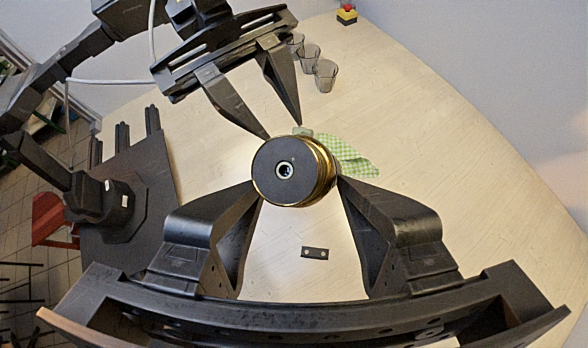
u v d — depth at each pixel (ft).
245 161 1.859
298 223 1.535
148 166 1.717
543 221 1.223
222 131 2.053
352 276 1.284
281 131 2.004
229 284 0.237
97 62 1.837
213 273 0.198
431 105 2.032
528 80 1.310
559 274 0.944
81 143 5.252
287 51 0.615
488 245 1.239
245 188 0.343
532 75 1.261
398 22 2.437
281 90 0.688
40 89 0.545
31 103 0.518
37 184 4.434
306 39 2.757
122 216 1.341
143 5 0.588
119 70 2.069
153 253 1.289
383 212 0.236
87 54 0.594
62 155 5.035
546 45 1.065
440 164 1.680
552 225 1.180
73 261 3.246
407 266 0.176
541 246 1.116
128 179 1.618
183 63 0.586
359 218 0.349
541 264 1.038
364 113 2.044
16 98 0.460
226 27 0.580
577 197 1.097
